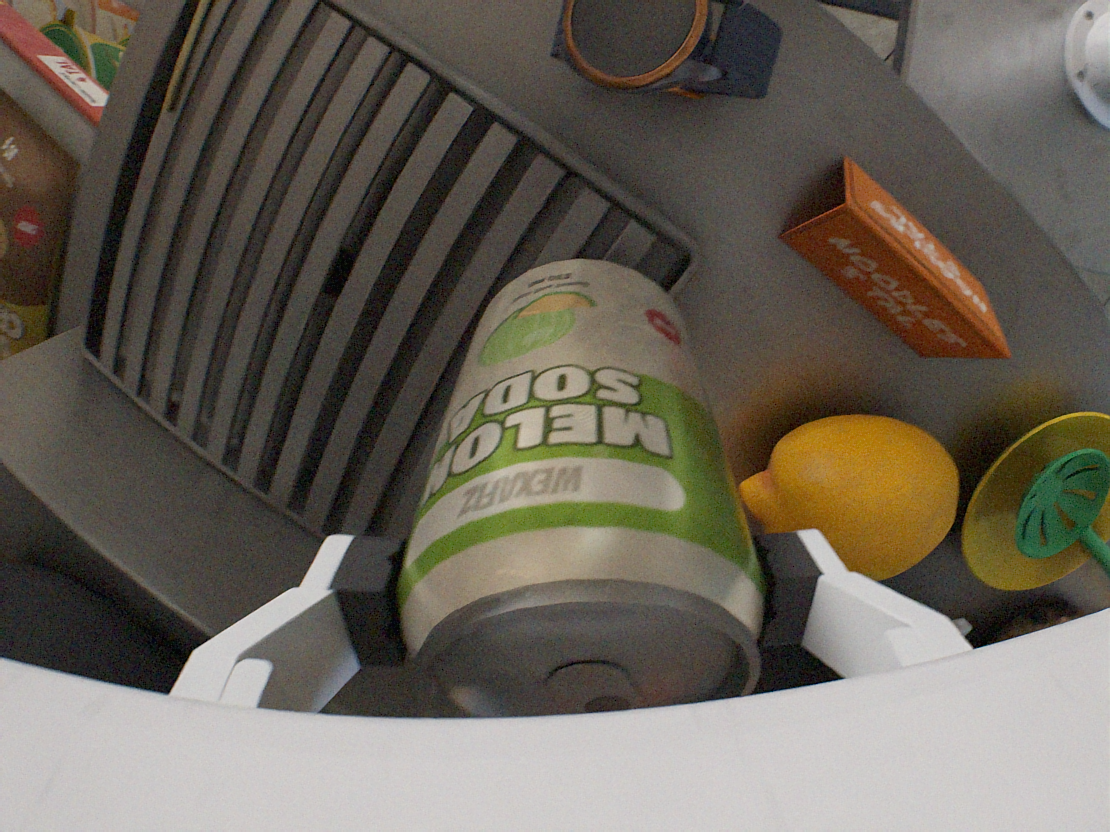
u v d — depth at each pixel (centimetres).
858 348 25.2
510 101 18.7
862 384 26.0
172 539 15.4
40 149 14.5
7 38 11.7
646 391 10.1
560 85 18.8
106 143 14.1
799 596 10.0
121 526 13.6
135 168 14.4
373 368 19.6
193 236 15.7
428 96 17.6
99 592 12.7
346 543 7.9
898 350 25.6
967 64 37.8
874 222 18.0
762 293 23.5
